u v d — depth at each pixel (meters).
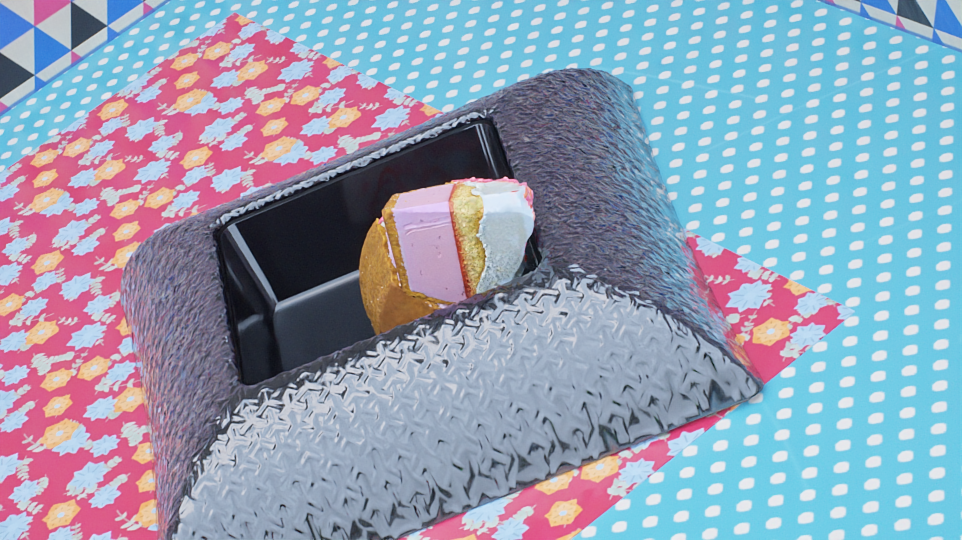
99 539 1.837
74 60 2.387
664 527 1.654
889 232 1.805
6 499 1.910
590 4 2.167
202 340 1.829
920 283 1.752
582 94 1.959
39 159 2.277
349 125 2.147
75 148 2.270
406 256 1.782
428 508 1.727
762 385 1.713
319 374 1.748
